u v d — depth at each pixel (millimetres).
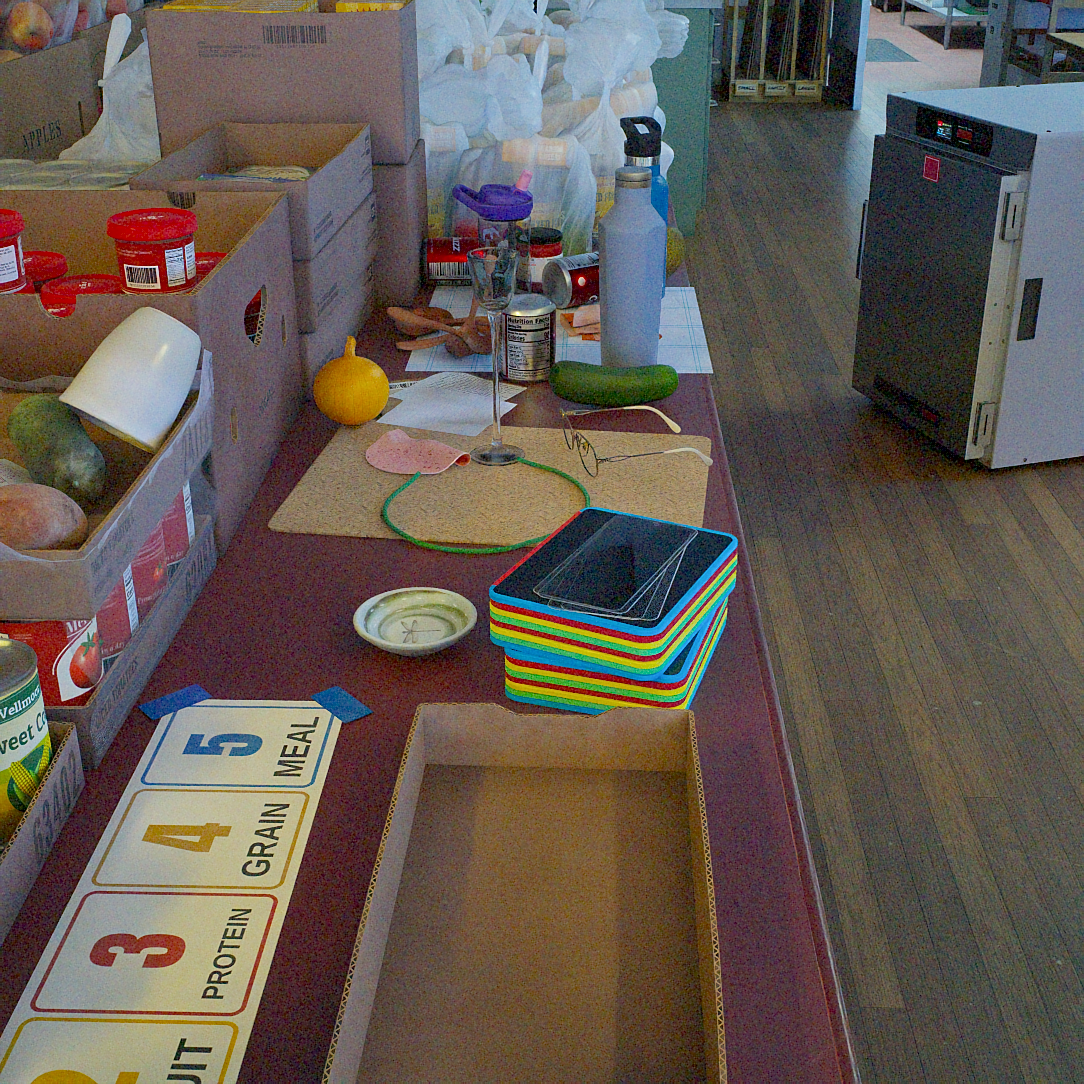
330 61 1843
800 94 8446
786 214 5872
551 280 1950
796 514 3209
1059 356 3297
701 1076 727
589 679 1026
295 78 1852
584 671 1024
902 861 2104
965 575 2935
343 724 1027
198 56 1841
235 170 1854
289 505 1367
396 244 1933
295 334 1573
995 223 3141
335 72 1848
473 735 965
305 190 1529
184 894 858
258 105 1867
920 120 3435
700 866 829
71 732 928
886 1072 1740
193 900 853
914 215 3439
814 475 3409
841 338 4370
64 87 2408
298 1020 767
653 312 1675
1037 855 2116
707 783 961
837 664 2615
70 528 941
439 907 844
